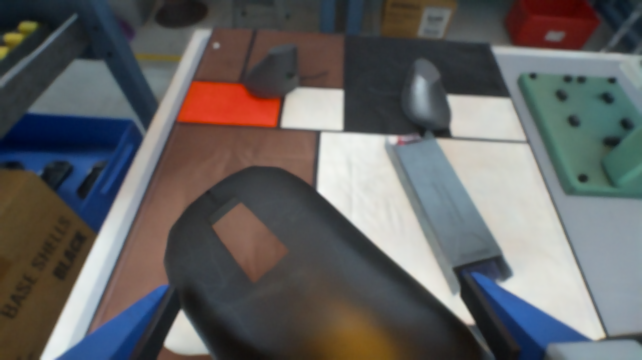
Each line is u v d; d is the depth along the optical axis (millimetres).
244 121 467
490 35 2185
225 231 370
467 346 83
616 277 358
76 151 856
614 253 373
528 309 79
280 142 447
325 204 107
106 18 567
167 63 1904
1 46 547
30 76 474
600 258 369
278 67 454
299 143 447
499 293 86
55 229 563
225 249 98
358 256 93
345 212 390
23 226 502
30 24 577
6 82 440
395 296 86
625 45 2028
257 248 360
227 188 113
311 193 109
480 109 498
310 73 532
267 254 357
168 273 103
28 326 521
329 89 511
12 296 490
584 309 336
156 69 1871
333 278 88
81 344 70
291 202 105
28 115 801
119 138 850
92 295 328
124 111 1677
